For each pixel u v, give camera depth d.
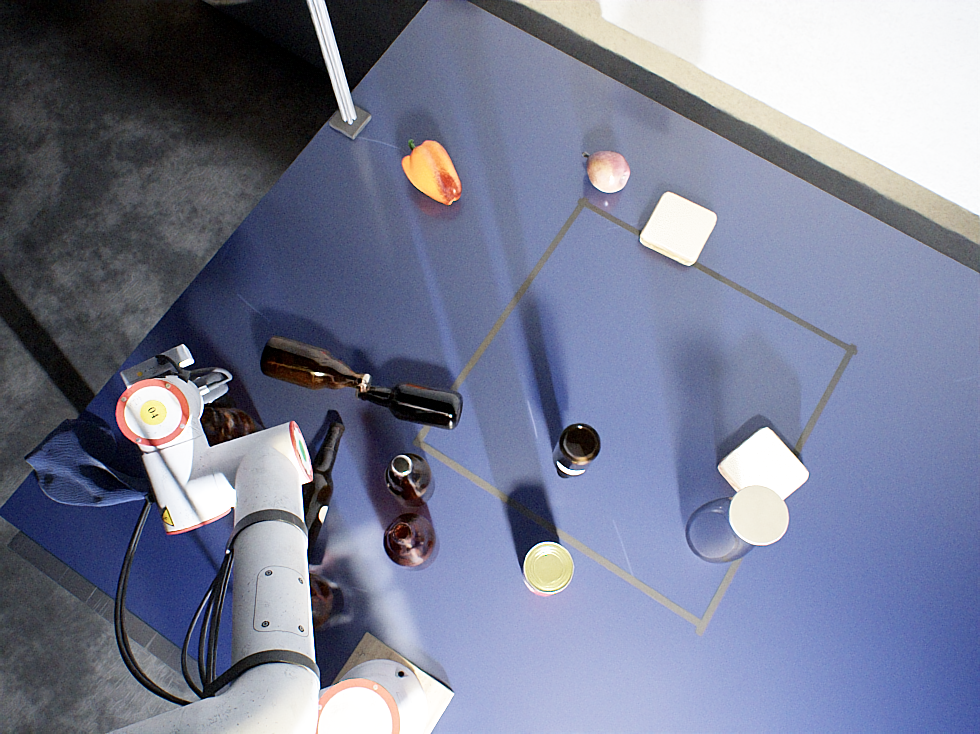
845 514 1.336
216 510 0.976
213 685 0.722
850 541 1.322
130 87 2.601
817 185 1.719
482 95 1.586
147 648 1.264
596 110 1.578
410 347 1.421
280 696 0.684
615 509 1.335
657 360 1.417
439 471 1.352
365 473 1.350
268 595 0.777
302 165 1.534
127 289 2.381
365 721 1.027
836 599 1.293
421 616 1.279
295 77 2.618
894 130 1.480
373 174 1.529
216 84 2.607
